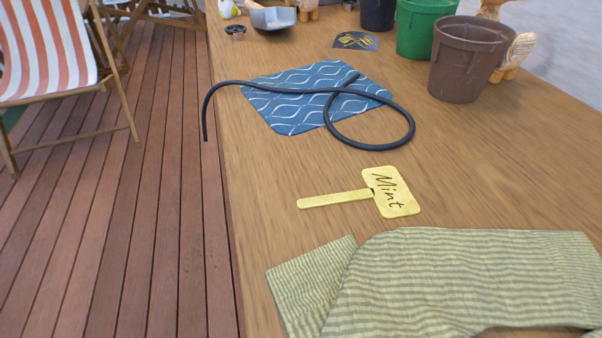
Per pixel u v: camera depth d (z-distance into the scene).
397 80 0.450
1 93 1.408
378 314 0.187
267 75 0.457
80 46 1.654
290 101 0.404
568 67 0.432
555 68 0.449
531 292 0.214
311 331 0.196
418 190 0.291
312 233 0.256
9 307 1.060
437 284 0.213
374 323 0.181
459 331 0.185
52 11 1.653
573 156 0.326
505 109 0.393
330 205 0.278
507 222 0.264
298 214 0.271
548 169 0.312
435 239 0.242
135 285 1.115
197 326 1.013
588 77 0.410
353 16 0.658
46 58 1.578
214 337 0.988
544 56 0.461
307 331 0.196
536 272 0.225
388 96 0.412
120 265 1.173
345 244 0.242
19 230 1.291
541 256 0.234
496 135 0.353
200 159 1.628
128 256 1.215
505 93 0.422
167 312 1.046
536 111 0.389
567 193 0.288
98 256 1.201
